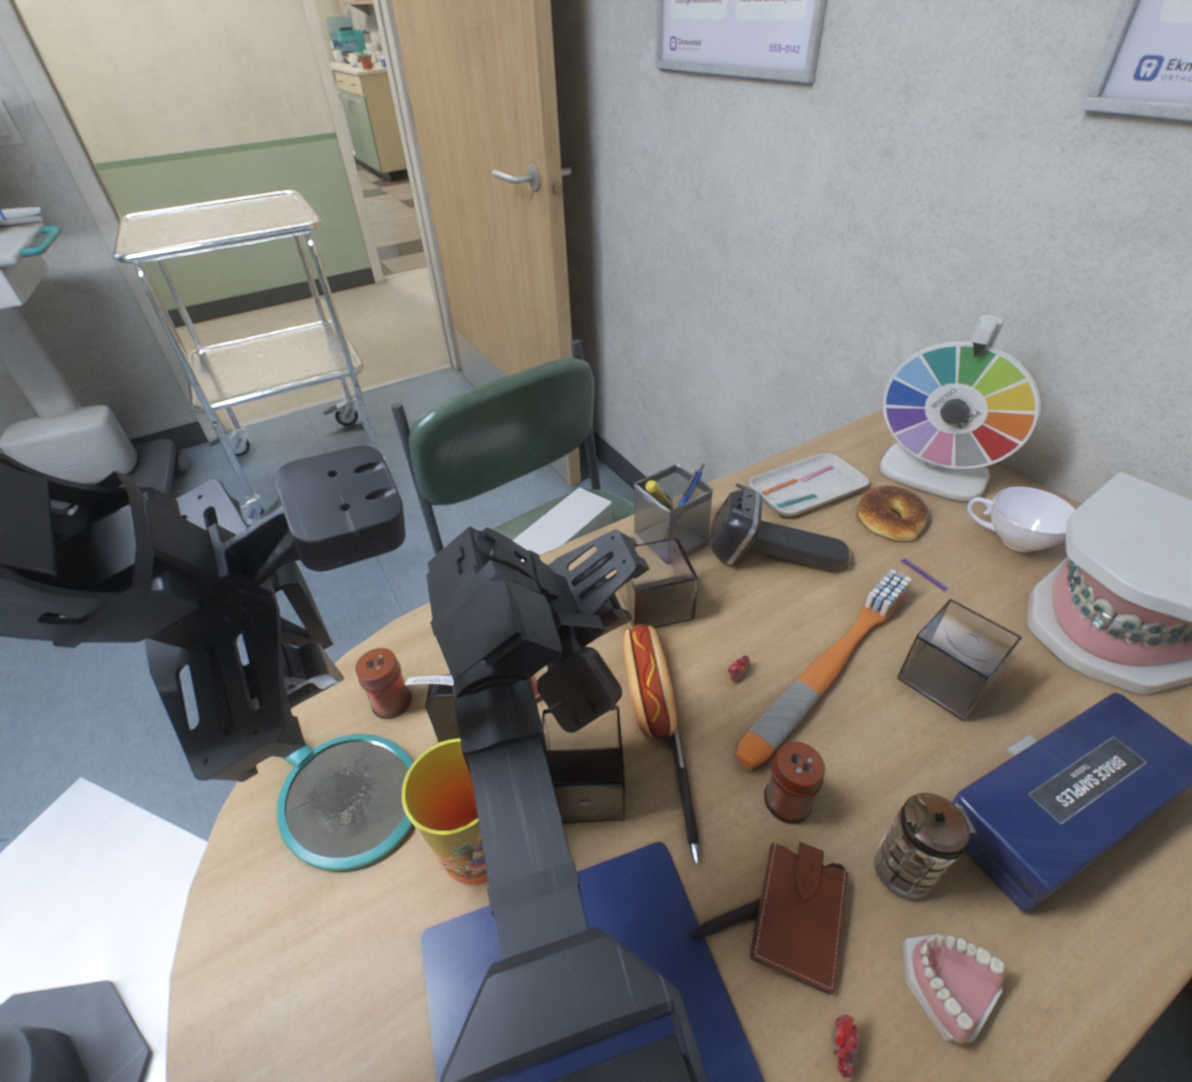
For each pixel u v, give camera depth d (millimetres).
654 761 658
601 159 1688
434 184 2333
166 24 2883
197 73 3024
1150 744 590
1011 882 536
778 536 858
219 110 3138
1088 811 546
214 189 3297
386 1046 488
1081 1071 460
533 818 319
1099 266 820
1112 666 699
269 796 646
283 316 3604
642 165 1548
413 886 575
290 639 383
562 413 1294
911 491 936
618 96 1533
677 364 1724
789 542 851
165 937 622
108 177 3063
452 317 2740
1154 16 691
